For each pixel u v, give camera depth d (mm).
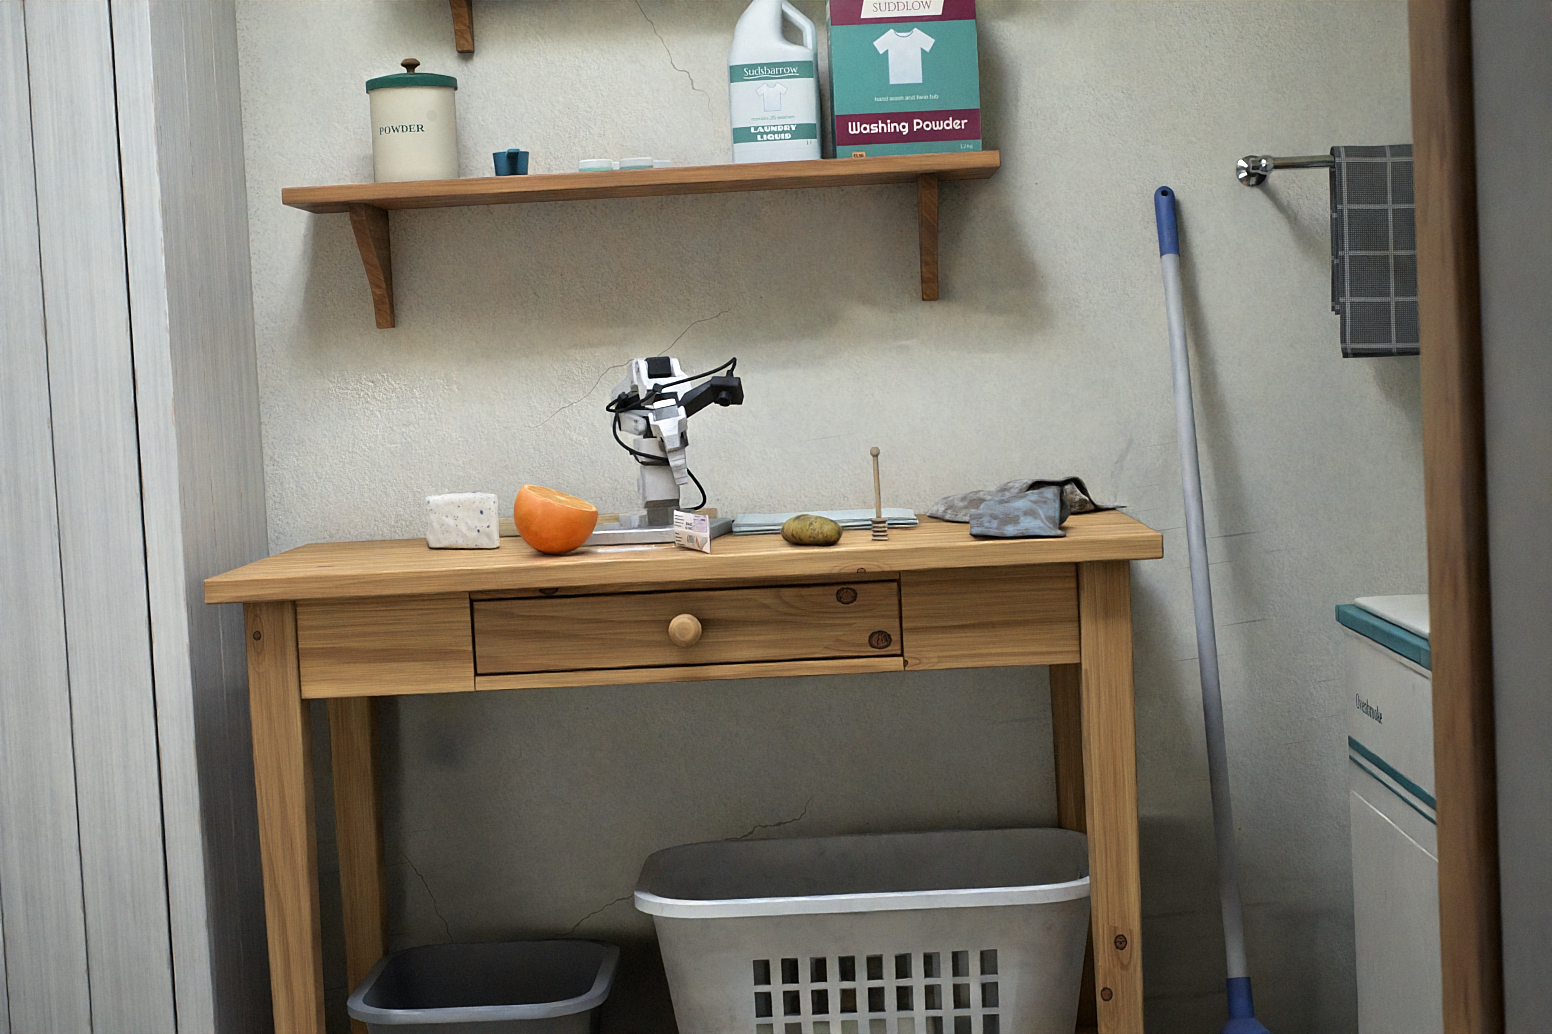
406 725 3392
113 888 2965
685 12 3325
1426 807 2479
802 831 3386
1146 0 3308
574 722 3385
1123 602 2839
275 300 3362
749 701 3378
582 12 3328
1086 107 3319
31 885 2968
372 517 3376
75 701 2953
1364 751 2760
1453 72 586
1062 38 3314
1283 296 3327
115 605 2945
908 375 3346
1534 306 540
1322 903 3374
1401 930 2612
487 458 3367
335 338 3363
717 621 2859
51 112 2913
